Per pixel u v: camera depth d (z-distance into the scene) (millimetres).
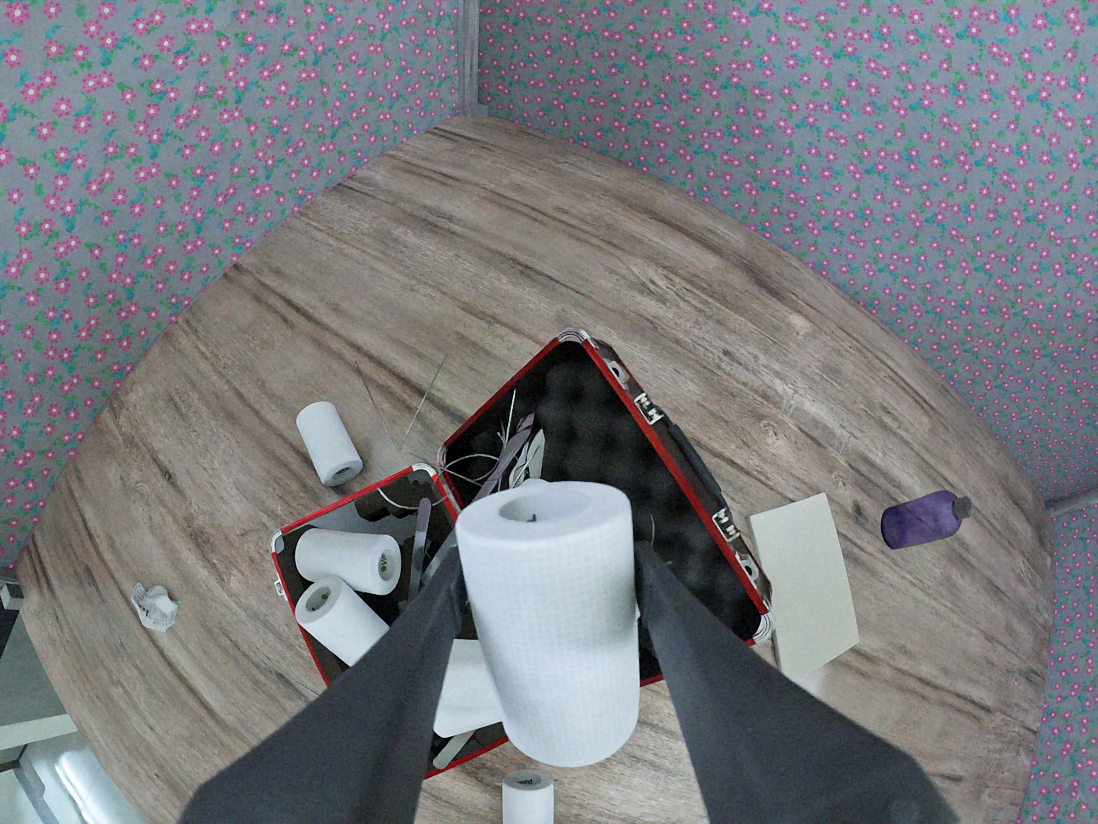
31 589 191
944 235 376
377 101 500
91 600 224
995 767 197
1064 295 251
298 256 467
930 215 374
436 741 228
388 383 400
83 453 294
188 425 344
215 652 250
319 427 324
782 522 371
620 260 523
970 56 168
